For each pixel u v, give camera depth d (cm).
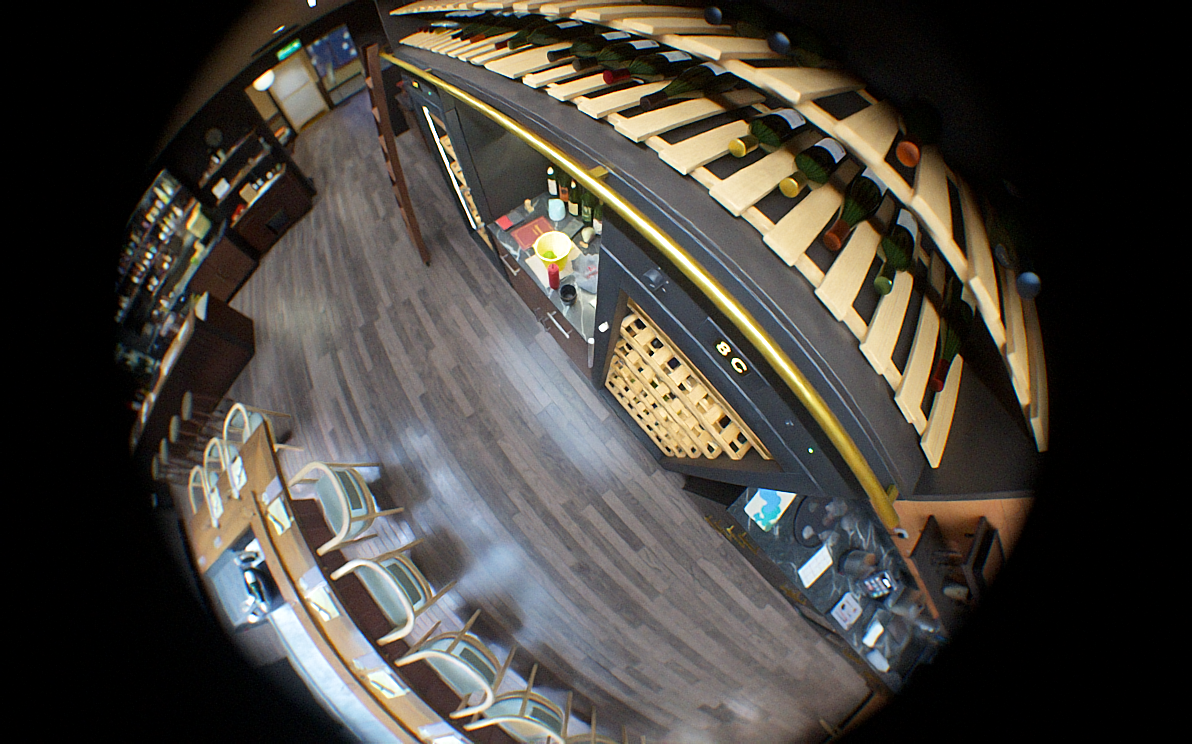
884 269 32.2
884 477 30.8
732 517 117.8
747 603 161.1
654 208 46.3
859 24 23.2
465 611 160.0
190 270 178.1
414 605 125.9
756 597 162.5
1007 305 12.9
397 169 171.8
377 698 66.5
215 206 183.1
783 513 114.6
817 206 40.7
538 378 231.1
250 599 67.1
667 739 99.7
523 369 233.5
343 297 257.3
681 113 48.8
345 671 69.5
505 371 232.7
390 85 287.3
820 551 103.7
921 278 41.1
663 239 40.5
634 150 48.2
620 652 149.4
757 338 35.6
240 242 238.4
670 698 125.0
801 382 33.1
